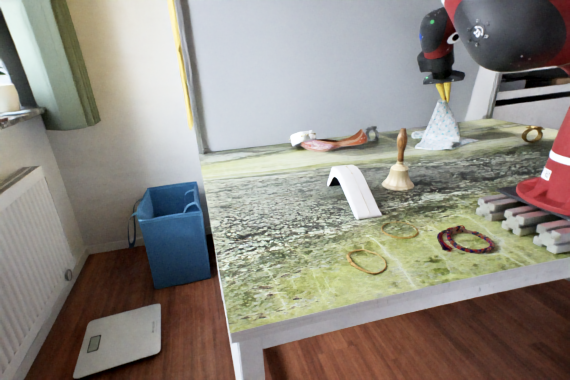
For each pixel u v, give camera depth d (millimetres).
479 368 1234
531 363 1251
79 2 1621
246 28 1223
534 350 1301
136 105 1835
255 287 553
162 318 1529
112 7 1656
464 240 656
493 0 564
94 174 1913
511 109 1756
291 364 1272
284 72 1315
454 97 1558
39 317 1257
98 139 1852
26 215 1276
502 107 1737
